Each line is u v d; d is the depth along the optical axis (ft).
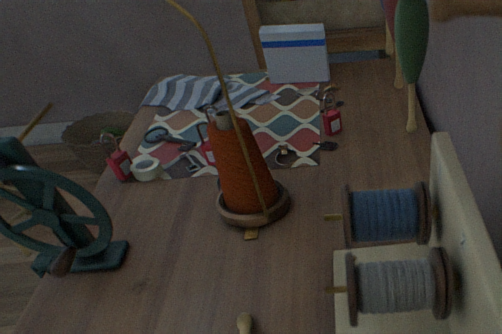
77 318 1.995
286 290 2.064
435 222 1.839
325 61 3.449
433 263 1.448
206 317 1.972
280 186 2.487
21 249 6.132
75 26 6.938
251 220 2.317
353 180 2.640
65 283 2.146
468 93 2.140
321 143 2.914
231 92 3.421
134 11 6.874
